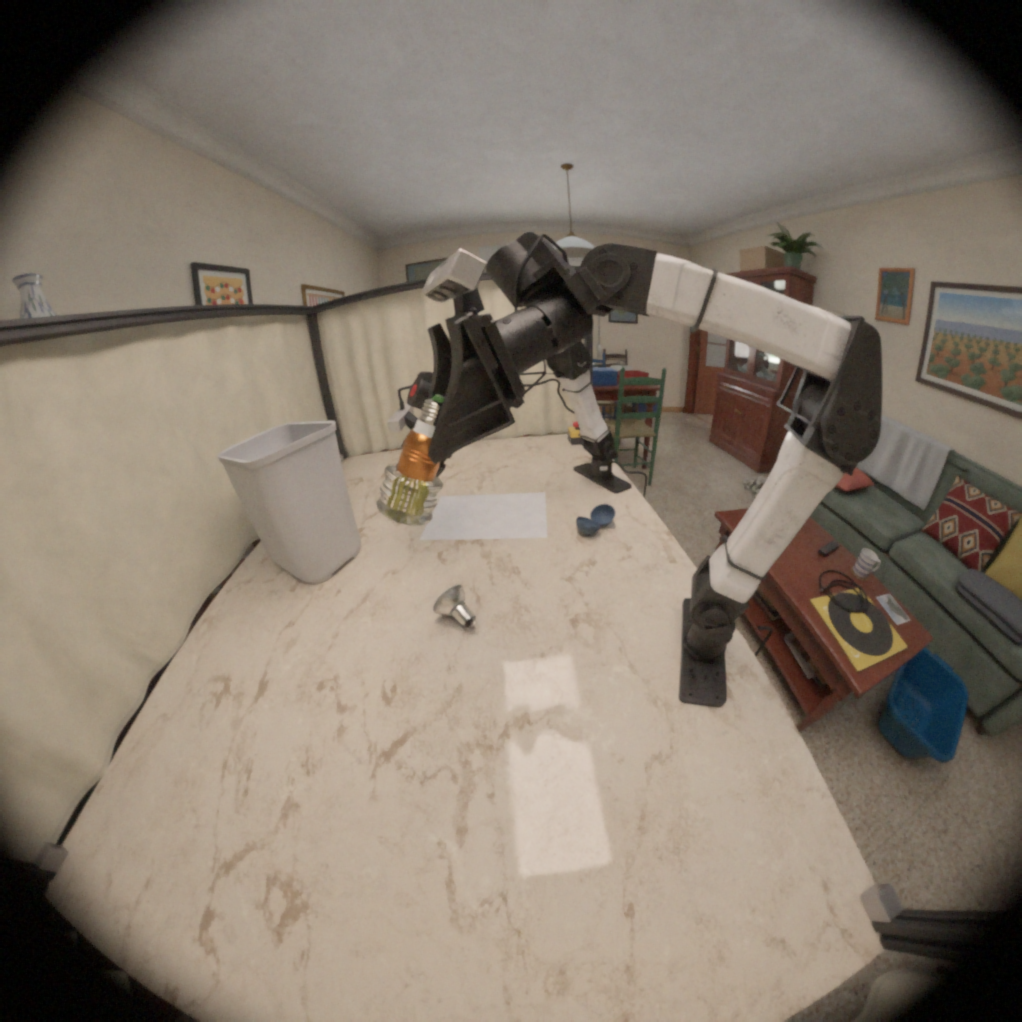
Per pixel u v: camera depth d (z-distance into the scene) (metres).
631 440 3.484
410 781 0.279
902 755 0.476
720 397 3.082
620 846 0.207
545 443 1.231
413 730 0.340
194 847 0.120
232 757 0.246
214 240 0.813
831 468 0.213
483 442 1.283
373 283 3.135
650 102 0.813
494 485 0.937
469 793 0.271
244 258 1.080
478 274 0.197
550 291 0.288
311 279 1.854
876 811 0.377
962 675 0.476
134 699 0.240
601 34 0.410
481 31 0.401
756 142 0.899
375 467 1.133
